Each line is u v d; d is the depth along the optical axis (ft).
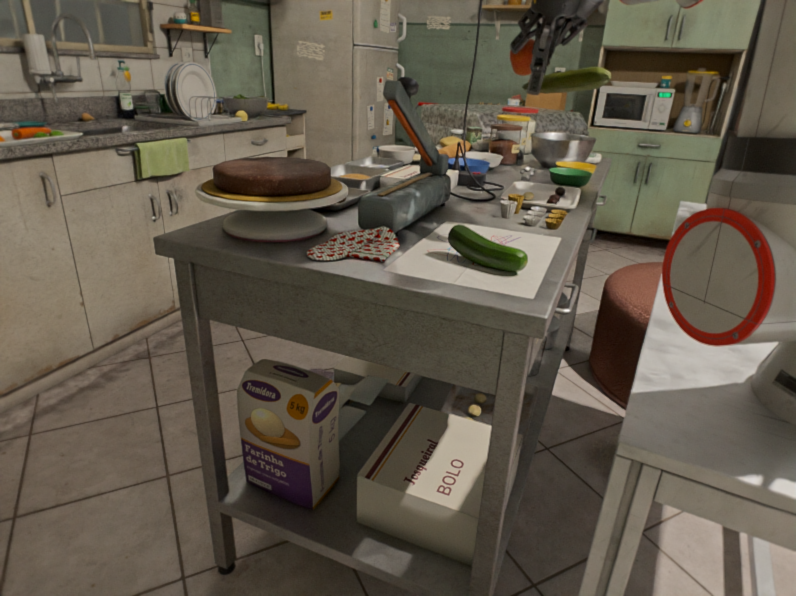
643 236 13.635
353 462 4.345
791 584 4.361
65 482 5.061
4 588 4.039
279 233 3.091
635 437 1.589
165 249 3.086
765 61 1.312
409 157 5.426
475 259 2.820
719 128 11.489
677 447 1.554
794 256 1.287
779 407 1.718
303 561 4.368
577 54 12.803
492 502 2.866
